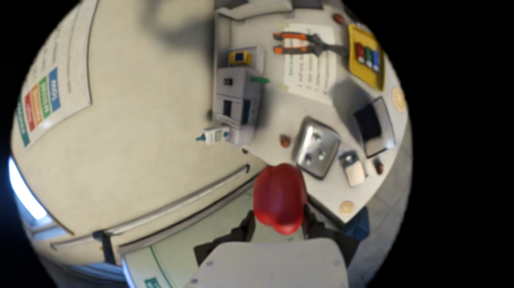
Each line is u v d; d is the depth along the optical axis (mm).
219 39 253
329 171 172
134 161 344
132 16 98
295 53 145
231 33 251
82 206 245
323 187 205
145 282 314
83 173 227
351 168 118
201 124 439
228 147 606
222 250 71
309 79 161
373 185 69
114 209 360
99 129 225
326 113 160
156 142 366
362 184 101
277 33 142
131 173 355
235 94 268
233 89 266
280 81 225
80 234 245
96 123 211
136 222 444
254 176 1062
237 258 58
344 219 140
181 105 354
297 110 220
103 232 336
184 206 603
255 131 358
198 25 215
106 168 284
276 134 297
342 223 495
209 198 758
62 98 94
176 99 333
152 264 425
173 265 446
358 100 79
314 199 798
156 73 254
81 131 184
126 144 302
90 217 282
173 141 404
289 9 70
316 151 207
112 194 332
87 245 284
